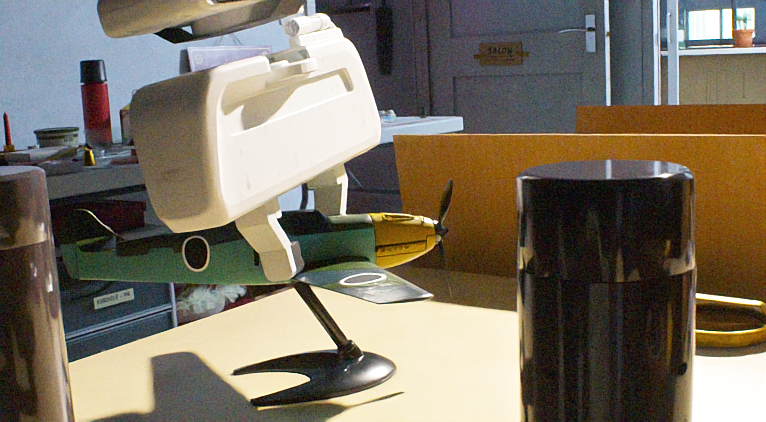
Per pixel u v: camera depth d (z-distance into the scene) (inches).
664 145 27.54
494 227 31.89
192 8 16.37
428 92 164.26
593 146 28.90
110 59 105.67
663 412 9.32
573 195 9.05
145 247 19.46
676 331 9.27
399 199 176.34
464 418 18.35
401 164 33.37
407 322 25.50
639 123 45.35
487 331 24.24
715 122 43.19
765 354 21.03
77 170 68.87
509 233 31.61
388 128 99.94
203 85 16.51
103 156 81.51
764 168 26.00
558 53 145.77
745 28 204.17
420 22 163.46
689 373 9.56
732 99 211.74
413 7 163.84
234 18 18.53
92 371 22.40
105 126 91.59
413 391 20.05
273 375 21.57
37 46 97.63
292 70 19.00
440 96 161.30
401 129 101.85
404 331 24.65
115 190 73.66
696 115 43.72
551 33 145.97
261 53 125.11
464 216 32.46
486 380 20.50
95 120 91.00
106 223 81.77
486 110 156.49
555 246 9.25
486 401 19.22
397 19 170.06
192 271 19.77
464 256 32.98
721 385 19.26
